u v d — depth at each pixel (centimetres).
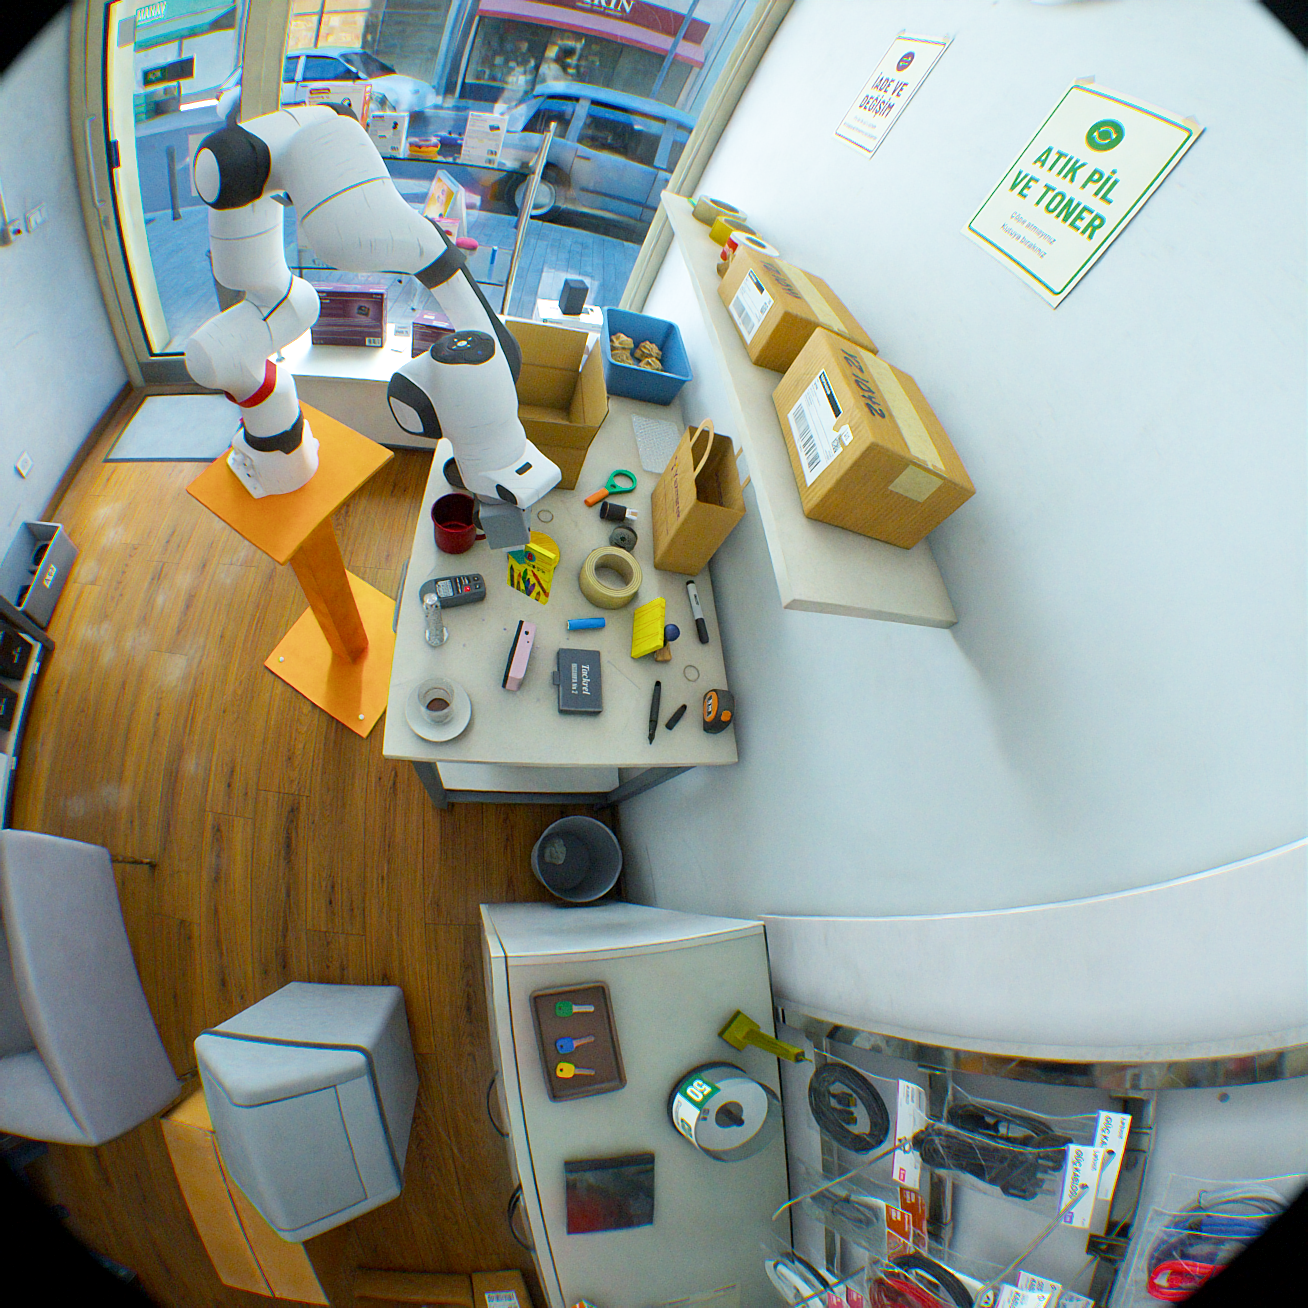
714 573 108.0
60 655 97.0
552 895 141.7
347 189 31.1
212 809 109.3
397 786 139.6
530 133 299.5
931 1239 21.7
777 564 43.6
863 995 49.6
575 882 146.0
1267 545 18.7
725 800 93.8
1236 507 21.1
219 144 21.3
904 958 45.6
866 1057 45.5
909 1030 40.7
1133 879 26.1
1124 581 31.4
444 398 44.9
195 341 43.6
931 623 48.6
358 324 154.6
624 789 130.3
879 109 54.4
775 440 51.4
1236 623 21.4
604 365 120.8
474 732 73.5
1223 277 17.5
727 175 116.7
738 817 88.6
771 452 50.0
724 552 104.4
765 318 55.5
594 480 107.1
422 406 46.9
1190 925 18.9
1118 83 17.3
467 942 124.9
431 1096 94.6
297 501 78.8
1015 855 38.1
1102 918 26.5
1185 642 25.6
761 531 91.1
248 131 22.8
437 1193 74.9
